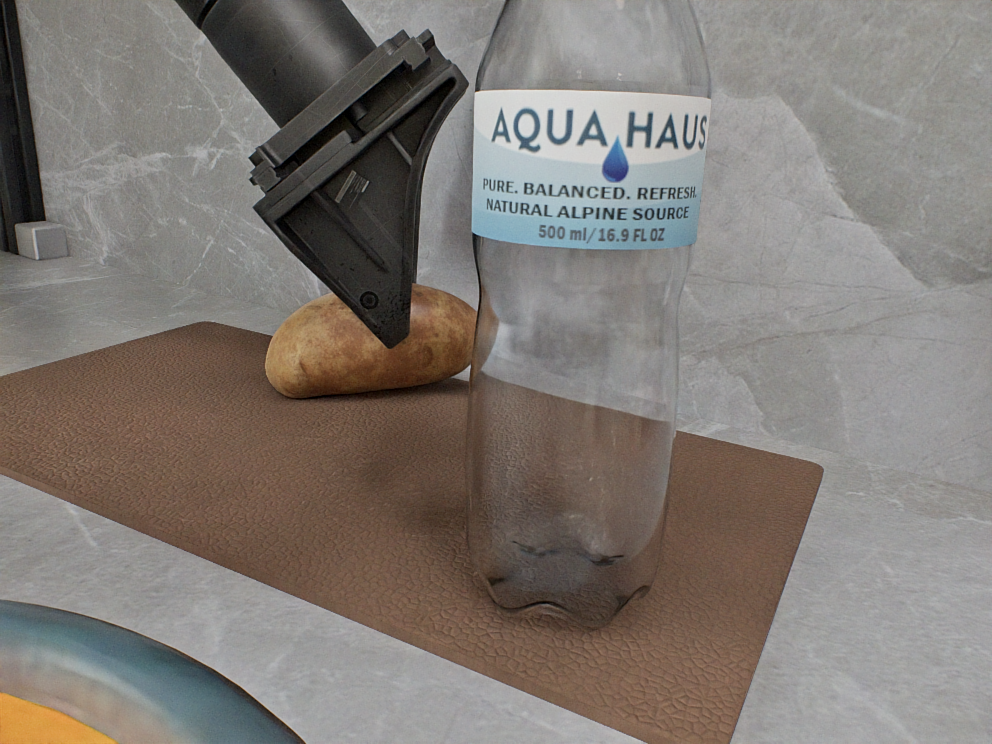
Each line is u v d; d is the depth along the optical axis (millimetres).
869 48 318
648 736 194
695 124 190
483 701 206
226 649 220
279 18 322
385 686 210
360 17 451
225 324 514
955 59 303
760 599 248
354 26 340
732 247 368
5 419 349
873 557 282
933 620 248
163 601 239
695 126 190
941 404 337
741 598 248
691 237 202
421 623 229
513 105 186
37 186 677
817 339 358
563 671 212
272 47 326
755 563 267
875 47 317
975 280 318
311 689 207
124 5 561
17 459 313
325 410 375
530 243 192
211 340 468
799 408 370
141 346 451
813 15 326
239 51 331
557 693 205
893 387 345
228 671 212
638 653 221
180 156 569
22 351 446
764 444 372
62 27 608
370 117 356
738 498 311
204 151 554
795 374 367
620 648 222
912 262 329
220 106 533
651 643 225
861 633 241
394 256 349
